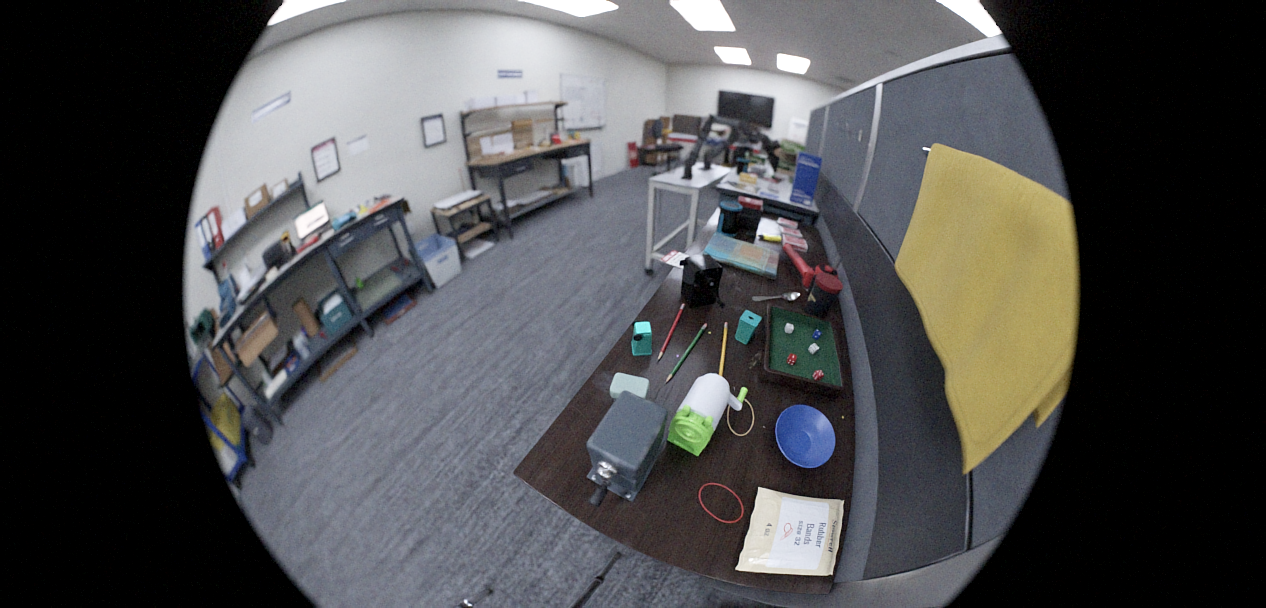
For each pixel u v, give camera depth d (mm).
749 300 623
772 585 162
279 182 630
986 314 85
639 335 456
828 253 837
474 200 2289
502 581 518
